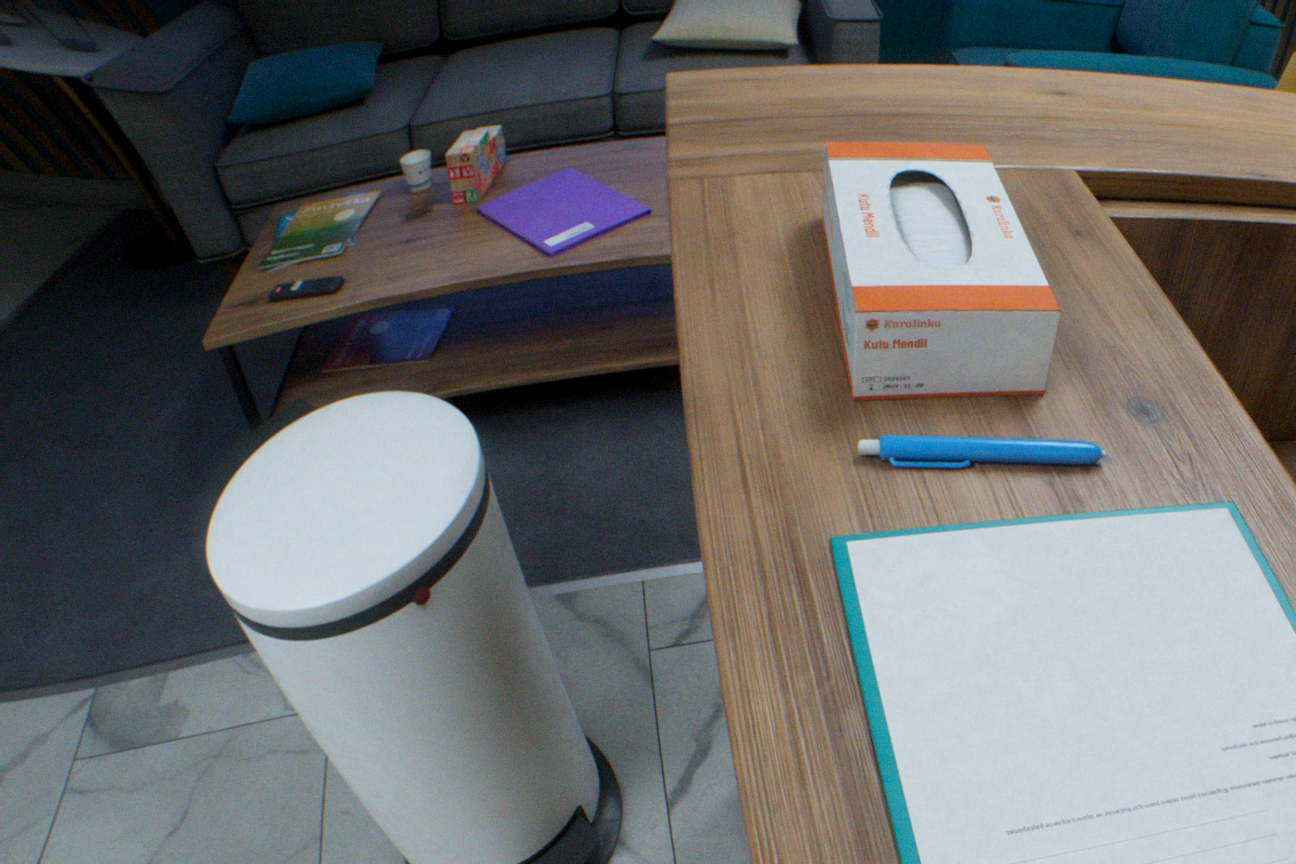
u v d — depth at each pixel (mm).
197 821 1216
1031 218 706
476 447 930
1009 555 481
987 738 414
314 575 782
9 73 1901
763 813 375
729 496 472
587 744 1409
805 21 2472
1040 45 2654
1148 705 443
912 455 506
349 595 790
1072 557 489
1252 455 578
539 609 1628
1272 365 1014
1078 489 526
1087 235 706
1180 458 561
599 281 1984
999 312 514
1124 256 697
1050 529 498
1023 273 542
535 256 1566
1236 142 894
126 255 1989
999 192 600
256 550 778
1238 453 576
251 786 1284
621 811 1436
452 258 1527
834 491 488
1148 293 670
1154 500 534
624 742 1514
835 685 418
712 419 503
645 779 1484
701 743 1545
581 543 1732
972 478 515
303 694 871
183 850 1180
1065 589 475
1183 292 893
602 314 1913
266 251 1467
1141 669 454
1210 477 556
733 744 391
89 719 1242
